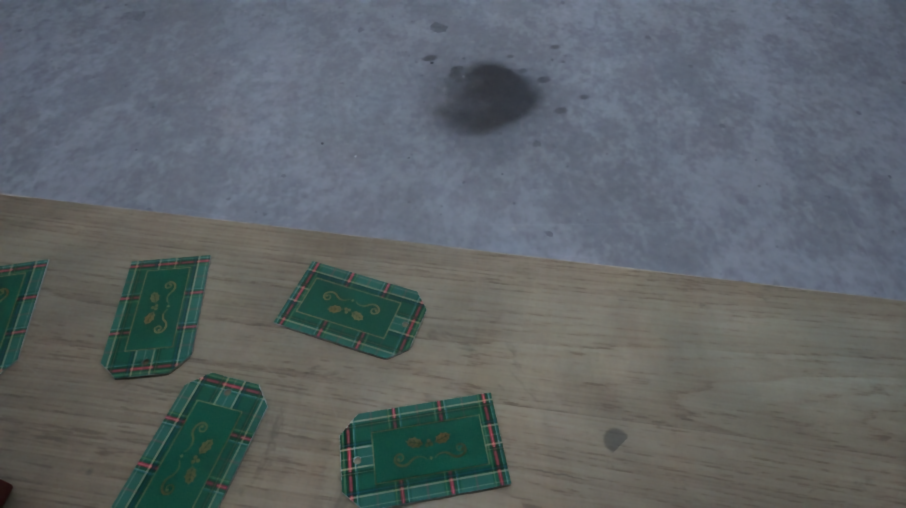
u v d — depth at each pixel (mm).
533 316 347
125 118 723
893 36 898
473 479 283
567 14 916
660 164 692
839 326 348
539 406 310
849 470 292
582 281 365
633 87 792
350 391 313
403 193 650
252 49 830
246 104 747
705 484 286
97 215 390
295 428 299
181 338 330
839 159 706
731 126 742
